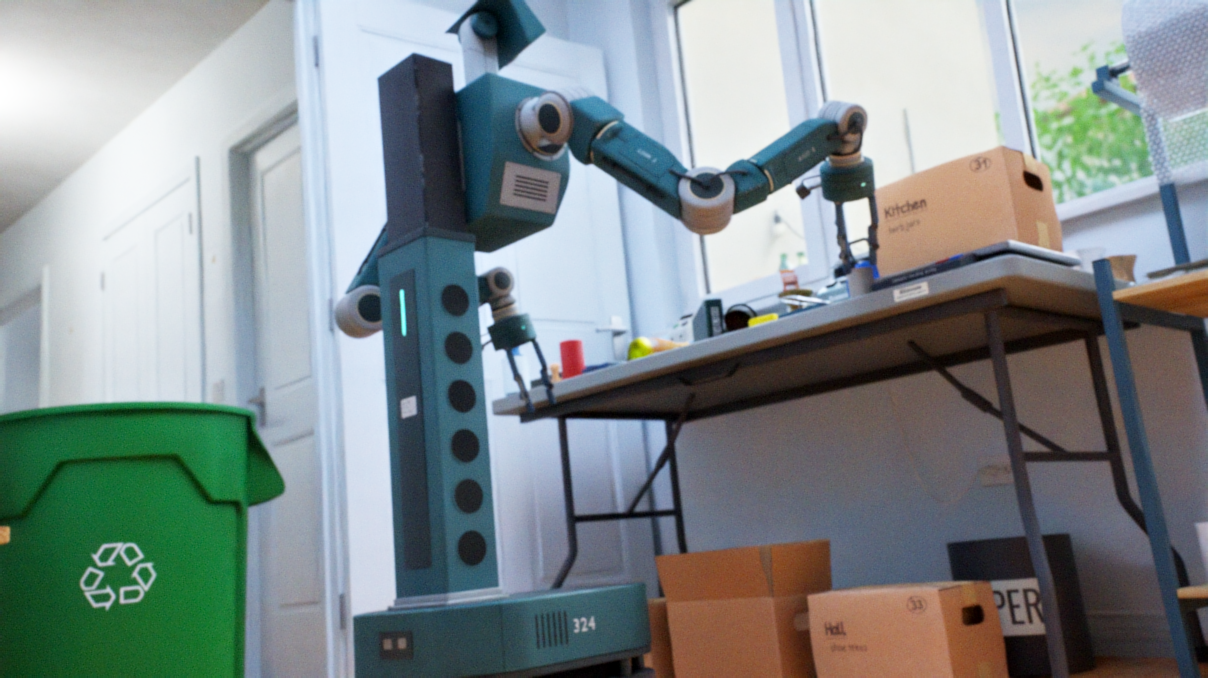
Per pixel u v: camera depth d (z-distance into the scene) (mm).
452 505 1847
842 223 2048
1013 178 2078
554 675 1797
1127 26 2132
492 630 1708
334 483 2937
